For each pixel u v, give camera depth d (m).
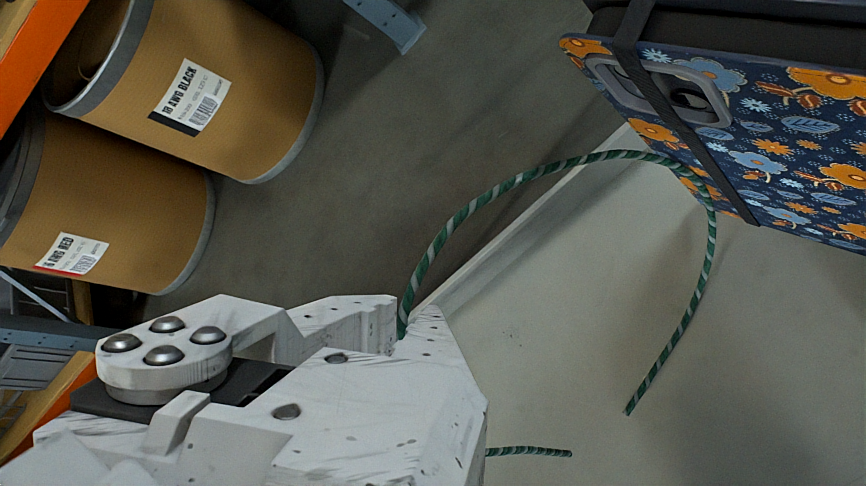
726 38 0.131
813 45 0.120
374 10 1.577
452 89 1.554
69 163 1.733
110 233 1.842
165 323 0.111
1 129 1.407
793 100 0.132
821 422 0.231
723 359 0.257
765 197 0.215
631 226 0.296
